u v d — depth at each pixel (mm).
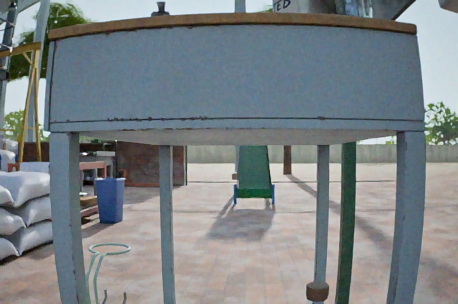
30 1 13289
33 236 2699
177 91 406
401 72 392
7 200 2329
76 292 414
